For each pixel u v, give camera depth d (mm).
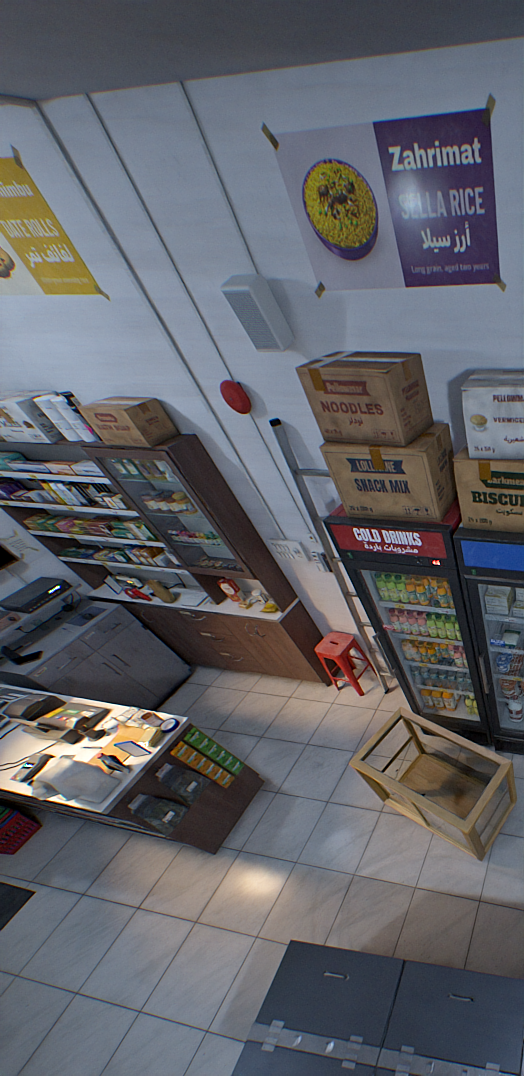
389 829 2781
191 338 1834
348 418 1439
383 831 2773
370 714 3449
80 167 1459
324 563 2796
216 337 1809
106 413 1977
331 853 2687
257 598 3040
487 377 1324
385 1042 1469
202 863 2672
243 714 3497
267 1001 1560
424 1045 1460
